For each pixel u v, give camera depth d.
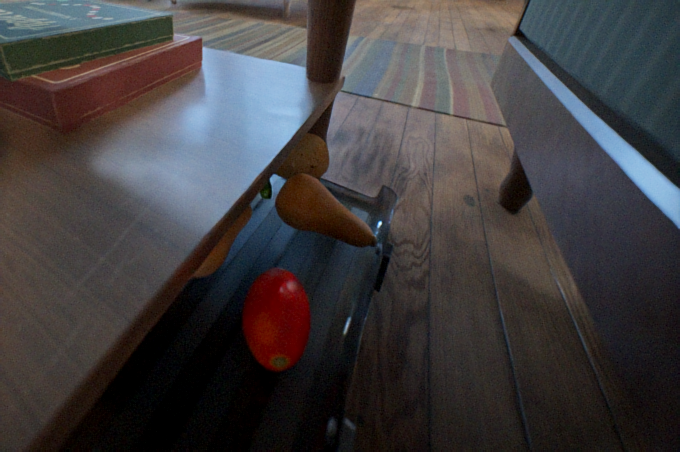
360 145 0.663
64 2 0.553
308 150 0.395
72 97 0.315
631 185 0.174
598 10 0.261
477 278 0.391
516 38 0.454
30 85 0.310
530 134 0.307
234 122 0.348
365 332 0.331
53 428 0.127
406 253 0.420
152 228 0.211
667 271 0.145
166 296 0.177
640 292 0.155
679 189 0.158
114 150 0.294
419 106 0.834
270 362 0.229
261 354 0.230
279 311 0.237
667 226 0.149
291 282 0.259
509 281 0.389
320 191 0.355
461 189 0.540
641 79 0.195
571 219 0.214
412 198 0.517
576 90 0.272
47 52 0.335
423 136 0.701
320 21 0.424
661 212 0.154
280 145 0.307
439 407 0.282
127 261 0.187
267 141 0.314
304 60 1.186
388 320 0.342
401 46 1.408
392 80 1.009
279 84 0.453
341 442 0.189
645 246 0.157
